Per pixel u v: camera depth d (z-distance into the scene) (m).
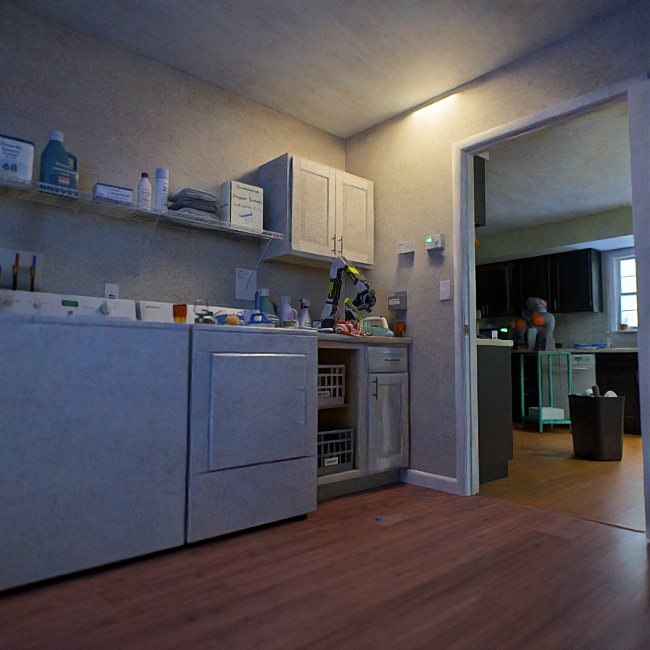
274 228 3.110
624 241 5.720
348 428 2.961
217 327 2.176
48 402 1.728
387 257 3.443
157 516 1.959
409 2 2.366
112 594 1.657
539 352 5.469
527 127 2.738
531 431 5.591
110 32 2.596
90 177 2.578
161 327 2.009
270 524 2.373
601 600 1.635
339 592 1.680
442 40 2.645
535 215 5.798
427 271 3.186
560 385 5.421
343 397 3.002
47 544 1.704
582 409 4.068
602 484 3.186
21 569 1.650
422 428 3.150
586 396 4.014
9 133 2.347
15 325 1.675
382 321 3.271
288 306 3.226
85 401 1.807
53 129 2.474
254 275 3.213
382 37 2.623
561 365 5.913
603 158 4.165
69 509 1.754
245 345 2.265
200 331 2.122
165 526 1.978
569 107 2.559
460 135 3.056
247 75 2.980
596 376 5.636
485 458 3.222
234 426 2.192
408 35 2.606
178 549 2.053
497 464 3.314
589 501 2.795
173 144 2.891
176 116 2.912
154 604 1.591
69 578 1.776
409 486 3.107
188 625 1.466
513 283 6.743
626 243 5.815
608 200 5.246
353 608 1.572
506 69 2.850
